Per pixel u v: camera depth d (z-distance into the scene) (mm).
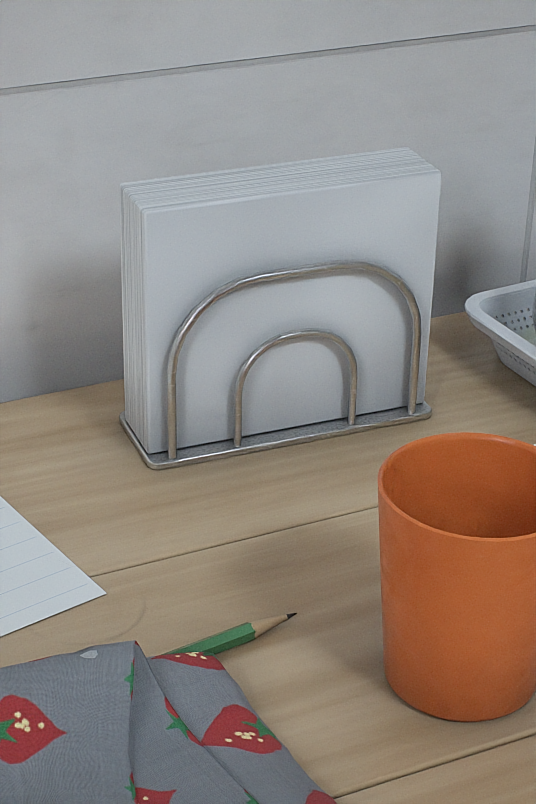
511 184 916
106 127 791
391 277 750
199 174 732
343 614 655
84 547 693
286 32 810
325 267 733
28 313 820
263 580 674
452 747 585
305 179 730
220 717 581
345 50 830
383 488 574
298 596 665
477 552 550
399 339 778
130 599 660
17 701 553
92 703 560
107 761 553
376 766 576
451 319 896
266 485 740
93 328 841
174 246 706
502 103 888
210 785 548
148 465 750
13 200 787
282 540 701
